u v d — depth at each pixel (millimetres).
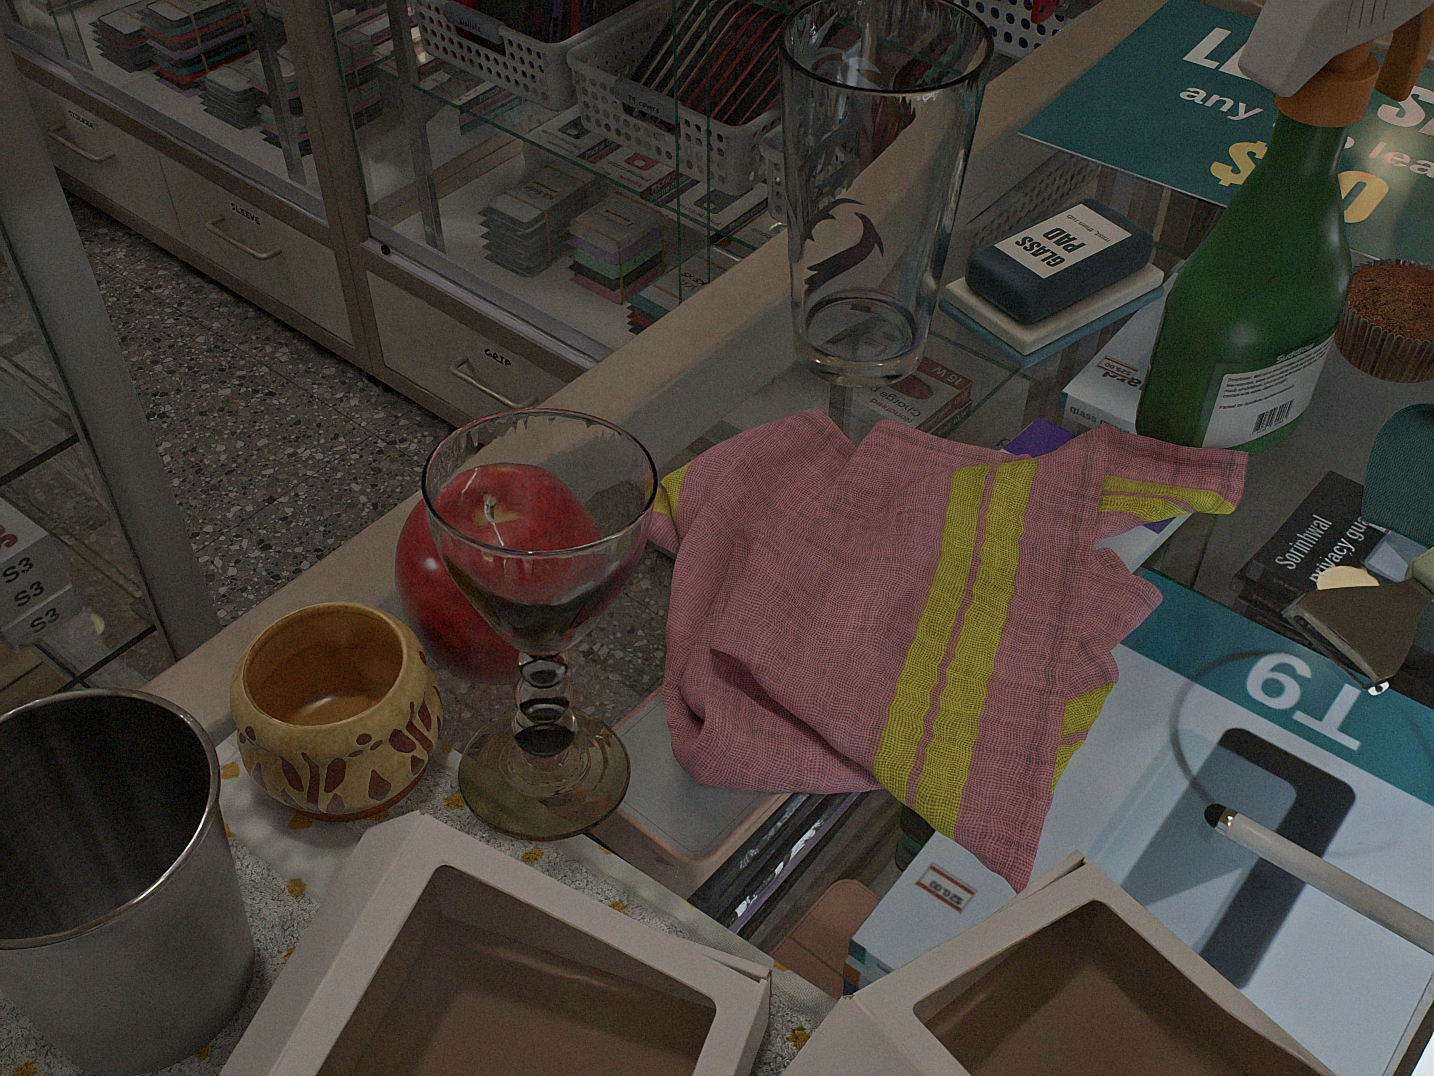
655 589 1907
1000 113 889
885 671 566
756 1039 466
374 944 431
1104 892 483
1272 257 600
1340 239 614
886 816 1442
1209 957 656
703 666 574
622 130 1687
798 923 979
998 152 884
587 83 1678
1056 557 619
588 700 1781
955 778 537
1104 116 883
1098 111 887
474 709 1771
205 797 466
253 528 1983
